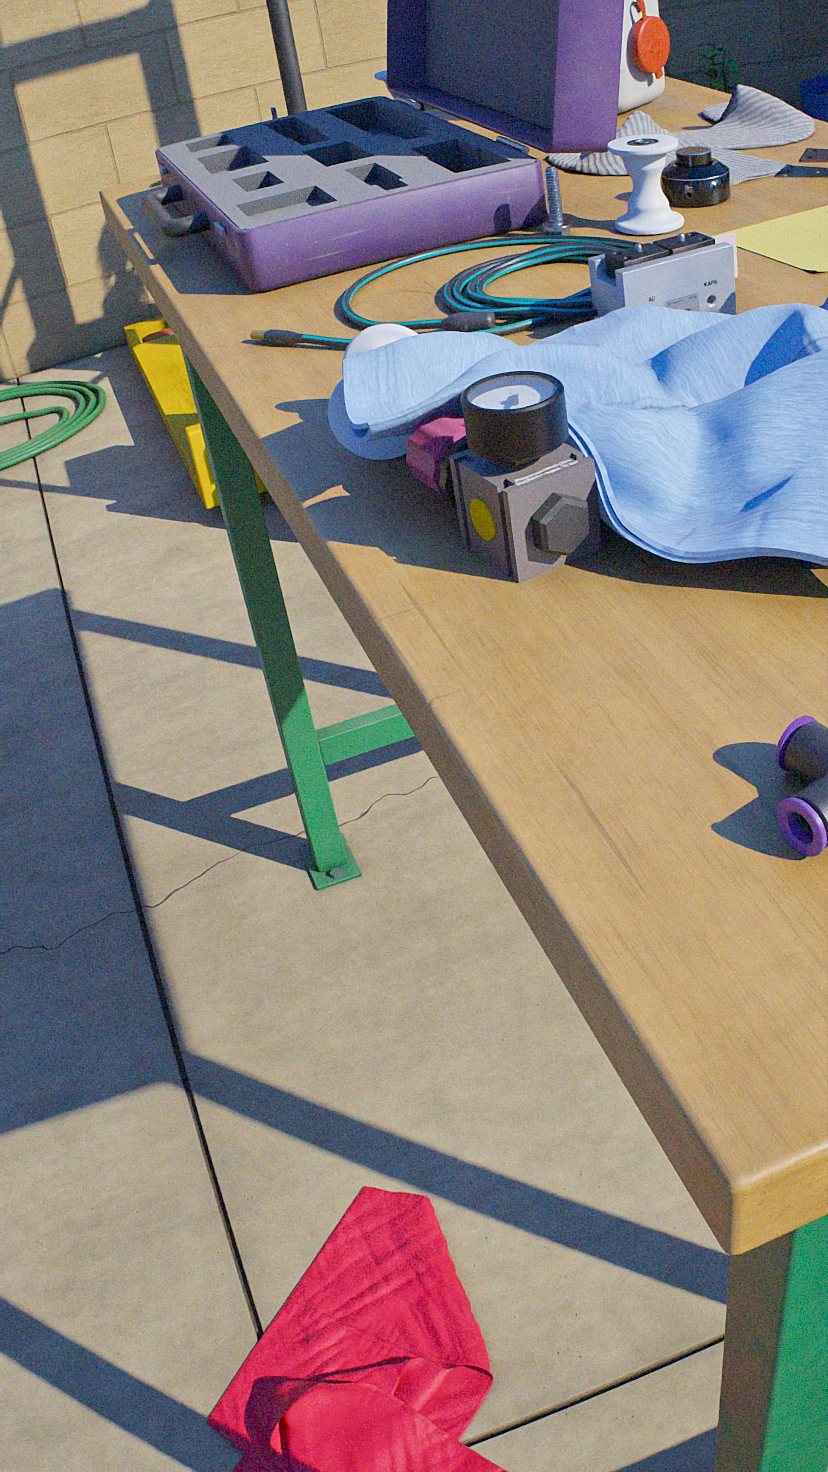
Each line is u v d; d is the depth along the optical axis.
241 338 0.801
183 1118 1.432
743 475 0.518
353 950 1.601
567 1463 1.058
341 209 0.848
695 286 0.696
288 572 2.352
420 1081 1.428
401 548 0.558
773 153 0.992
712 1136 0.310
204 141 1.124
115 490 2.751
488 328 0.737
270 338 0.776
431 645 0.497
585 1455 1.061
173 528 2.564
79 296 3.391
